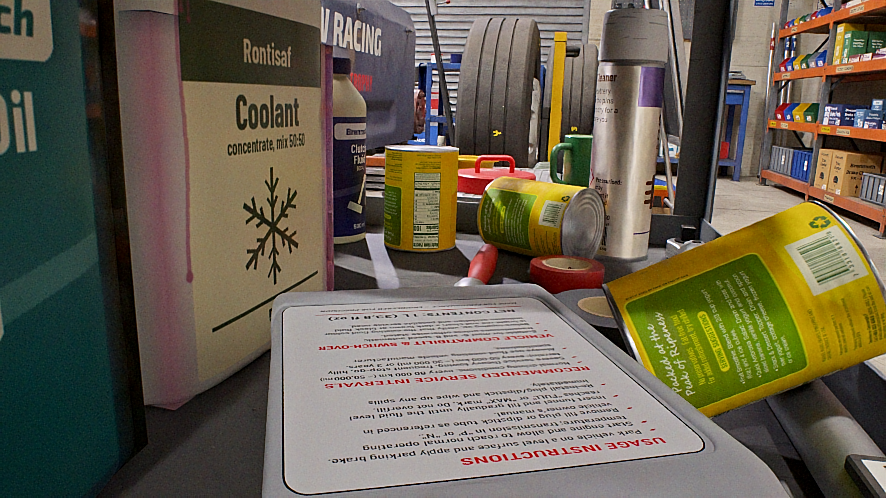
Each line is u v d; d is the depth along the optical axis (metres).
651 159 0.605
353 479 0.154
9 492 0.187
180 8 0.276
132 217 0.281
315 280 0.431
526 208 0.592
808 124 4.514
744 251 0.268
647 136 0.596
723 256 0.271
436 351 0.234
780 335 0.252
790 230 0.265
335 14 1.411
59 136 0.202
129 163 0.275
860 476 0.207
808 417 0.260
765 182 5.550
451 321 0.266
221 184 0.315
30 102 0.188
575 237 0.582
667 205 2.952
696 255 0.281
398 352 0.232
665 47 0.586
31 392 0.195
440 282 0.534
